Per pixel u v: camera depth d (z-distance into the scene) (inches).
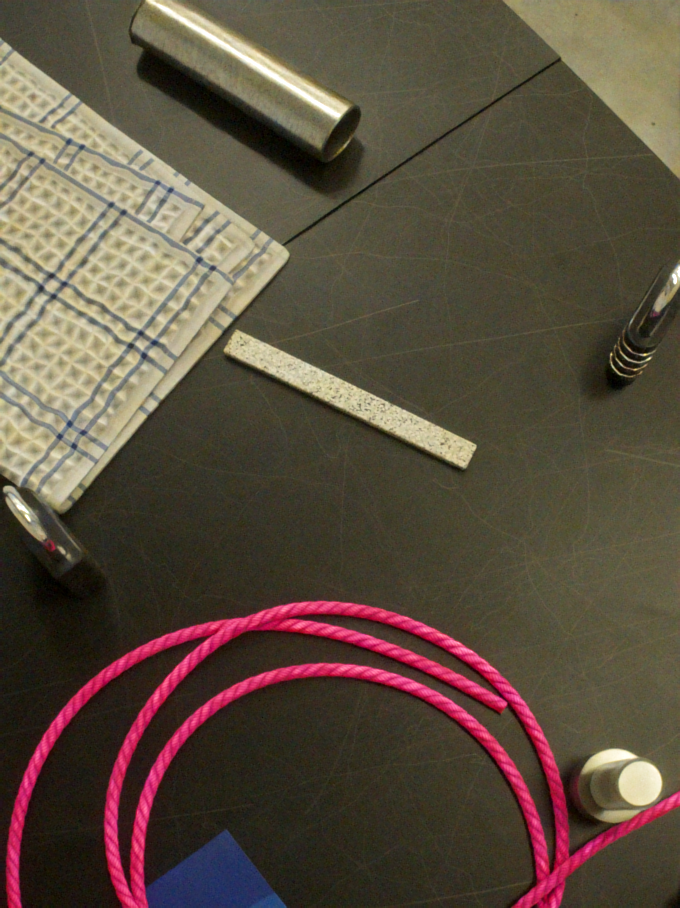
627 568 20.22
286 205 22.42
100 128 22.75
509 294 21.81
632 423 21.02
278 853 18.82
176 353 21.24
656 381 21.26
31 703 19.60
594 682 19.62
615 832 18.58
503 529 20.46
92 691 19.48
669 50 63.16
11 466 20.37
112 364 21.04
